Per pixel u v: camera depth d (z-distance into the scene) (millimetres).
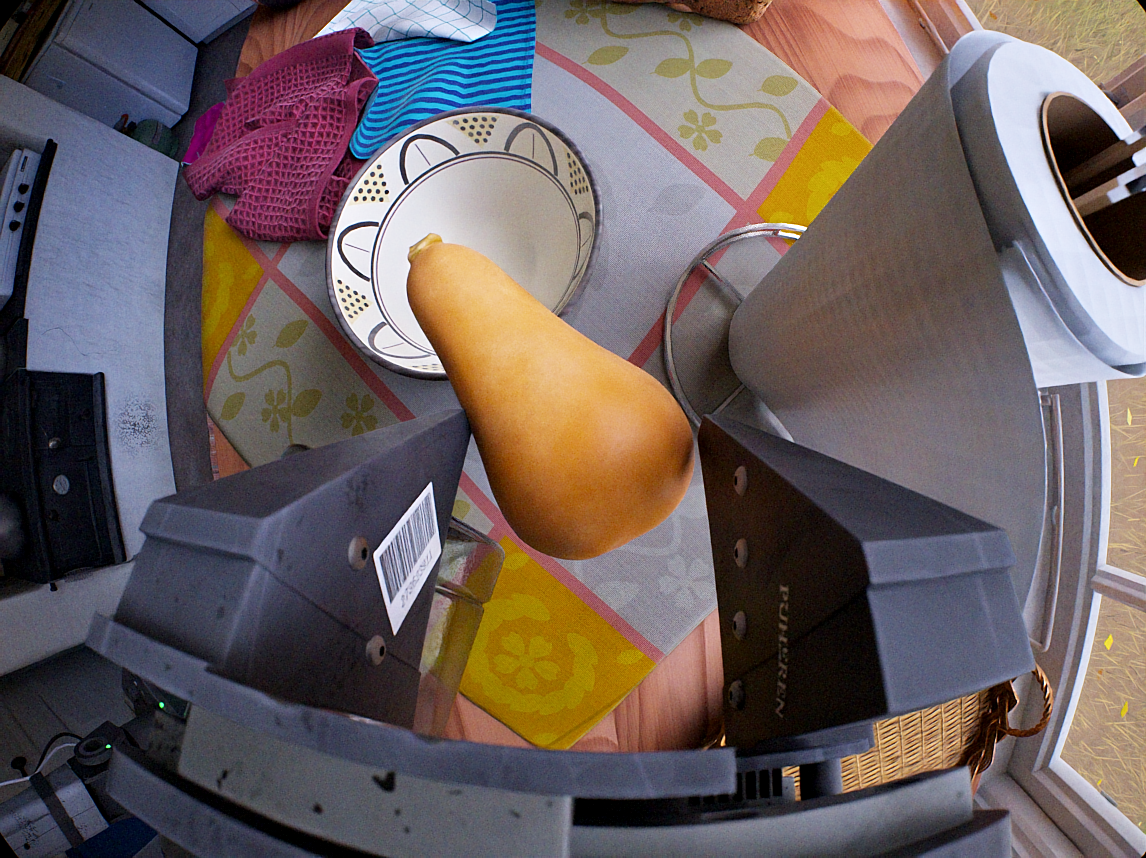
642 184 283
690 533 287
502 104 291
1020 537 61
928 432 100
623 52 280
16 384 627
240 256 323
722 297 280
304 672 53
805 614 57
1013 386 60
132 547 995
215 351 321
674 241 282
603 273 288
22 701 592
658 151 281
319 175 278
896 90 255
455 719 312
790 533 65
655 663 291
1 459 660
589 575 295
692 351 283
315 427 316
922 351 87
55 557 700
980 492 78
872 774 270
